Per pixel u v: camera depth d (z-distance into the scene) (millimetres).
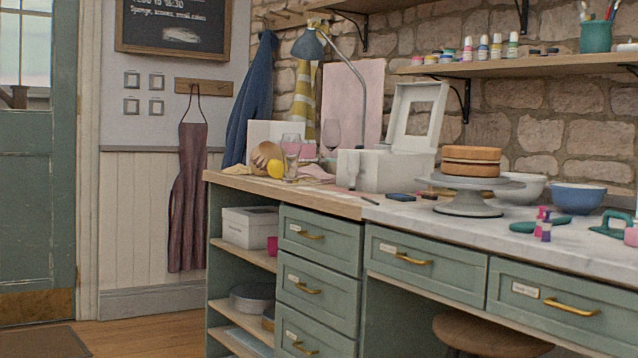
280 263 1971
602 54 1499
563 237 1246
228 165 3241
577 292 1083
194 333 3130
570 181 1870
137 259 3329
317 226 1799
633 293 997
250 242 2304
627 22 1704
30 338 2900
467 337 1434
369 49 2684
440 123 1990
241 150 3192
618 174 1734
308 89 2916
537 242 1178
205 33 3460
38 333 2972
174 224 3371
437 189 1992
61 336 2953
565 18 1873
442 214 1503
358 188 1963
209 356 2544
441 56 2006
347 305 1668
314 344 1819
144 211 3326
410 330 1735
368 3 2423
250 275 2618
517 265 1194
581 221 1485
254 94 3212
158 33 3308
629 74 1704
